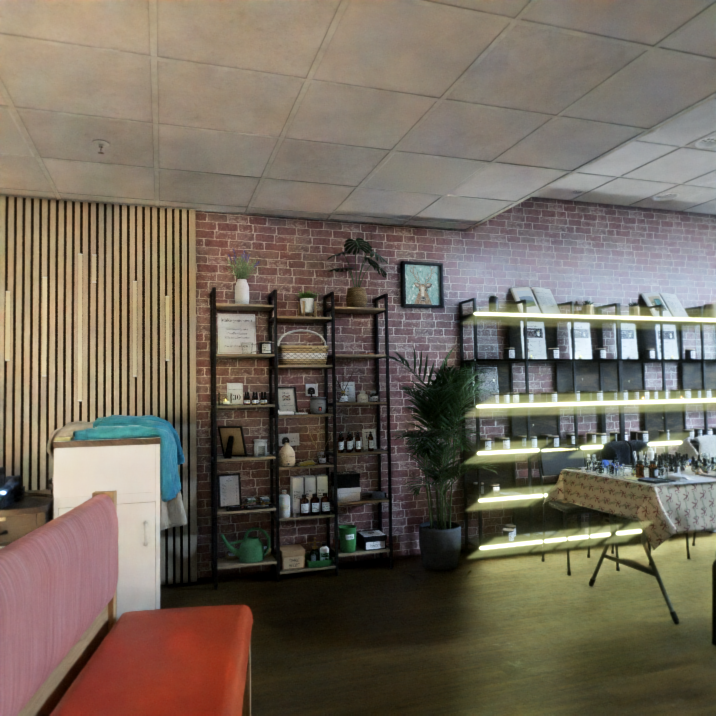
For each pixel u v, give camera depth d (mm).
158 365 4110
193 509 4122
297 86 2568
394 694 2534
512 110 2812
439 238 4833
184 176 3600
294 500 4267
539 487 4964
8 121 2840
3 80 2478
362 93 2637
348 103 2726
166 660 1733
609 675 2669
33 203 3921
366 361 4591
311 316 4397
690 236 5640
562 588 3843
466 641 3057
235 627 1986
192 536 4111
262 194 3949
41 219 3931
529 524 4683
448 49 2309
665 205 5411
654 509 3139
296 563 4144
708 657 2829
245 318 4274
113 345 4028
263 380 4342
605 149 3303
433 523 4452
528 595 3724
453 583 3981
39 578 1431
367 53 2327
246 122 2899
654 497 3155
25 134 2980
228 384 4214
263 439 4192
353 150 3257
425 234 4797
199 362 4211
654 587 3832
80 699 1524
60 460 2813
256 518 4279
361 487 4530
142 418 3130
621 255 5382
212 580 4135
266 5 2028
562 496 3892
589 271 5267
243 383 4297
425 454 4083
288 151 3255
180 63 2365
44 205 3929
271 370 4340
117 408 4004
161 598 3785
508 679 2648
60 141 3078
